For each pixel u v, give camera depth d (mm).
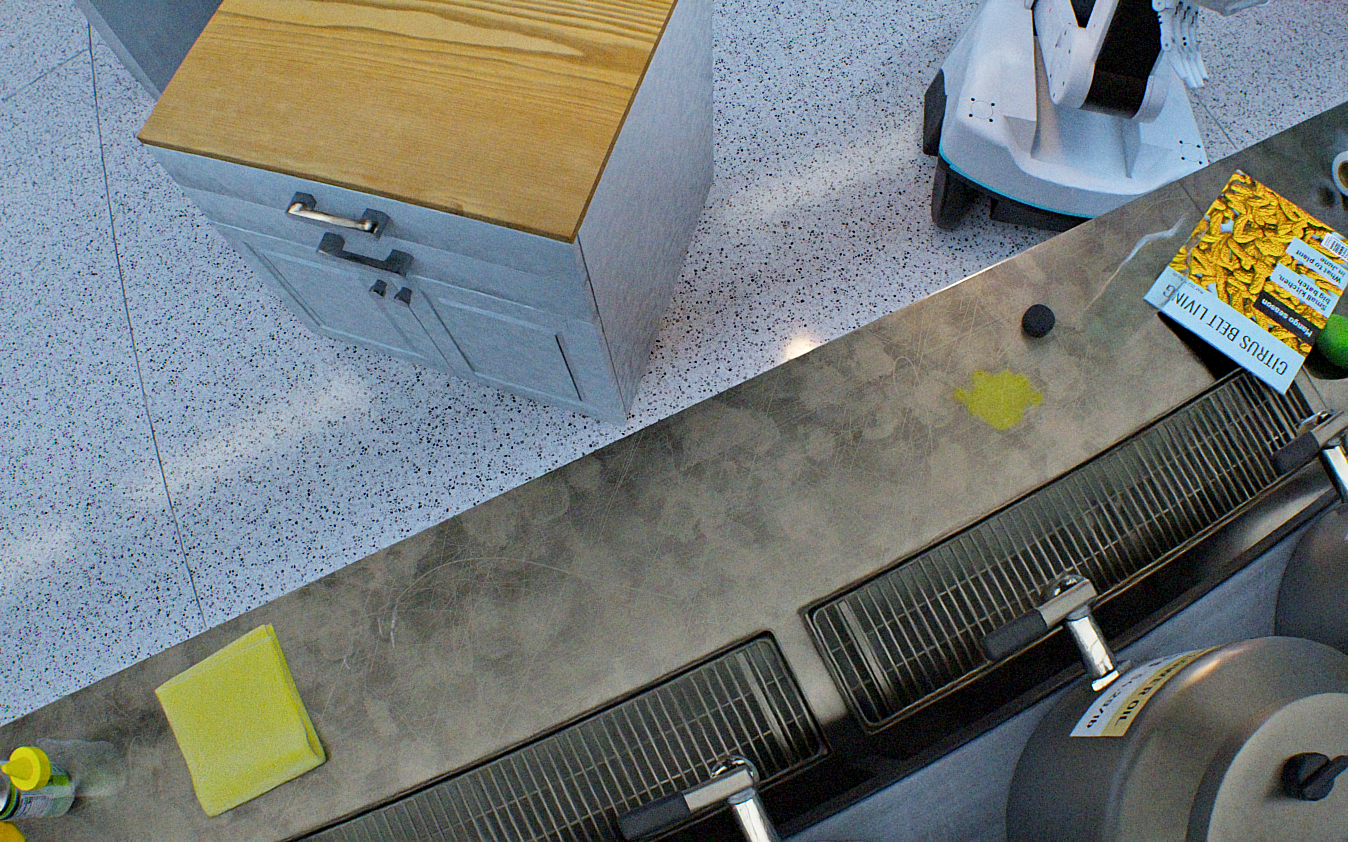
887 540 933
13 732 896
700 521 949
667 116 1506
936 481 950
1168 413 932
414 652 917
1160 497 926
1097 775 413
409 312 1682
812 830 537
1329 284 957
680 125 1620
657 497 959
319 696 905
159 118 1310
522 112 1264
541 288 1382
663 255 1813
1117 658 559
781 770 860
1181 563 907
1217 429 947
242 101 1306
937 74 2072
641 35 1301
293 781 876
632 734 878
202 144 1284
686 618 918
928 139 2015
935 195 2010
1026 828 490
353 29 1339
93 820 862
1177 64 804
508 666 909
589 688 899
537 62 1293
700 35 1558
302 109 1292
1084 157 1760
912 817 536
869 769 743
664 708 871
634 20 1311
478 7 1337
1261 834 336
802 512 947
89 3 1623
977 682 882
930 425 970
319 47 1332
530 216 1207
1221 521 899
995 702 874
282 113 1292
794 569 928
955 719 871
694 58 1568
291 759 860
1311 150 1069
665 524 950
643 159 1438
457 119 1266
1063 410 968
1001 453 957
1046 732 523
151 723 898
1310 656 390
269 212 1433
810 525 942
